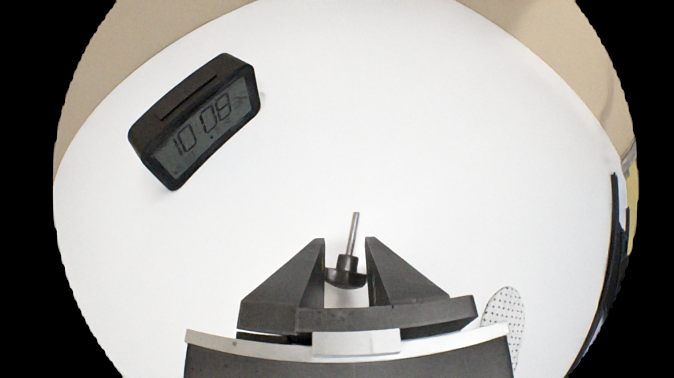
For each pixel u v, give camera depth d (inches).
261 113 10.18
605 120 15.34
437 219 8.95
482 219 9.17
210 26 13.40
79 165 7.74
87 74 7.06
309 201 8.70
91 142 8.46
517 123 12.25
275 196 8.63
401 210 8.95
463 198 9.49
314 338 2.20
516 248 8.75
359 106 10.94
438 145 10.51
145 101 9.97
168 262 7.01
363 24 14.59
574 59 14.97
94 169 7.88
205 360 2.01
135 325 5.61
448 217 9.04
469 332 2.28
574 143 12.88
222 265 7.33
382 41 13.78
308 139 9.83
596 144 13.97
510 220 9.31
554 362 6.17
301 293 2.95
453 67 13.60
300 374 2.03
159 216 7.66
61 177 7.01
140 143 5.80
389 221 8.71
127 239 6.99
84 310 4.55
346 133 10.17
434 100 11.82
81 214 6.76
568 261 8.68
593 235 9.59
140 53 10.64
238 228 7.96
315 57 12.27
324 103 10.79
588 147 13.27
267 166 9.11
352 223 6.56
